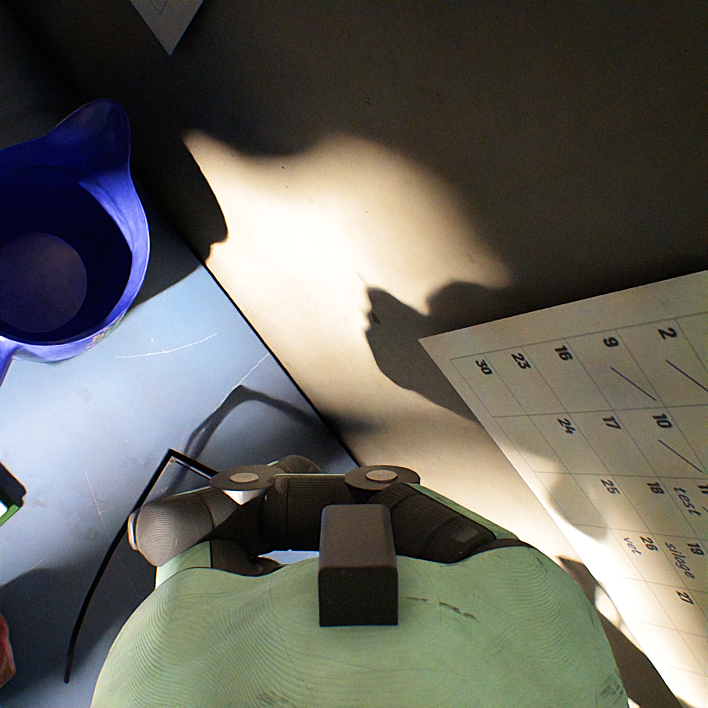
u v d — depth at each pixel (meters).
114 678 0.162
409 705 0.134
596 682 0.157
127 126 0.378
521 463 0.355
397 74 0.257
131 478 0.490
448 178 0.274
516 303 0.292
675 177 0.201
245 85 0.333
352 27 0.257
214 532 0.237
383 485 0.243
